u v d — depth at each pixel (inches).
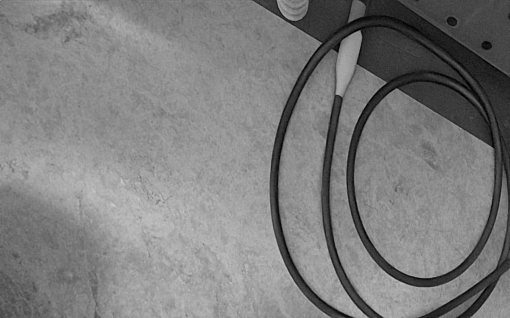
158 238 8.44
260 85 8.80
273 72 8.86
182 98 8.41
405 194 9.82
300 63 9.00
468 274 10.39
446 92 10.00
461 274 10.33
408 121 9.74
